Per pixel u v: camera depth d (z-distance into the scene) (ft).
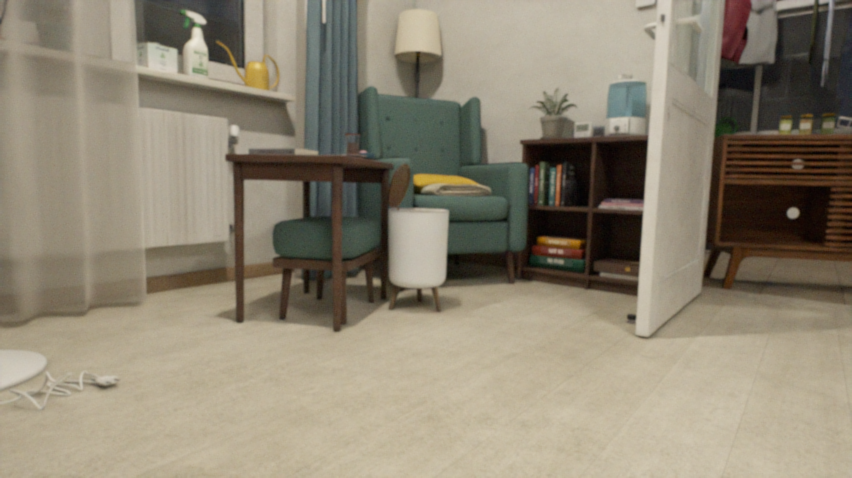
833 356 5.052
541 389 4.043
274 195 8.612
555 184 8.443
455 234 7.753
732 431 3.413
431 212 6.153
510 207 8.186
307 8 7.571
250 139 8.163
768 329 5.995
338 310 5.431
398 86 10.874
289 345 4.975
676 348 5.183
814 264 11.678
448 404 3.723
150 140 6.644
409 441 3.173
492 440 3.211
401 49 10.097
